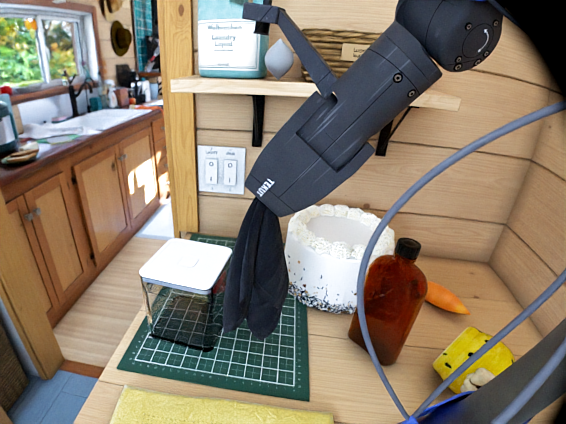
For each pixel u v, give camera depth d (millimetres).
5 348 1285
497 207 698
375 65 258
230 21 503
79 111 2640
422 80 252
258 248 411
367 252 215
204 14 516
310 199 338
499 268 723
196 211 838
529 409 201
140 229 2790
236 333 565
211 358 517
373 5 549
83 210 1916
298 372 496
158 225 2836
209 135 742
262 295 421
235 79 536
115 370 497
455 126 631
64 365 1550
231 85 522
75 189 1839
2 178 1254
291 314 607
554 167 549
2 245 1127
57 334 1733
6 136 1535
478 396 249
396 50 245
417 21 238
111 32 2913
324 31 474
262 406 437
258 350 533
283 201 354
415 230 770
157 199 3065
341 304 601
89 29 2622
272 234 391
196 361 512
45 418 1303
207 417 422
